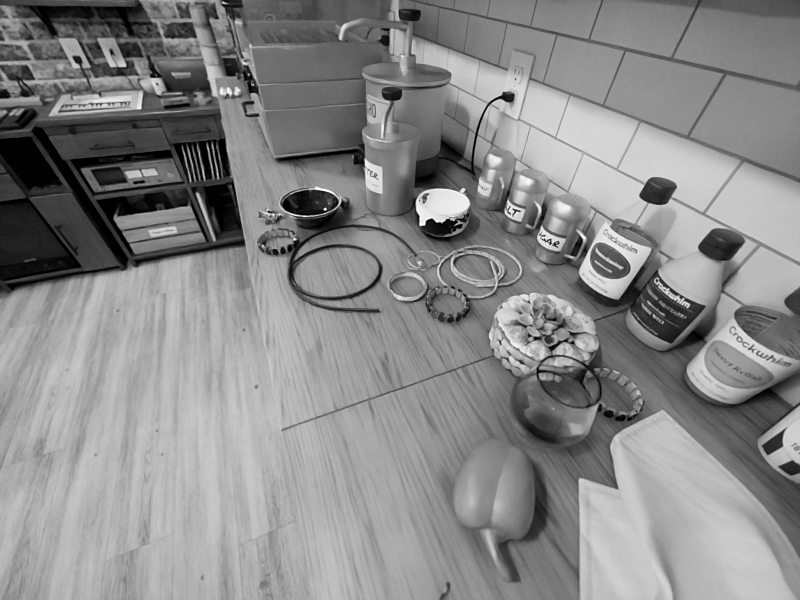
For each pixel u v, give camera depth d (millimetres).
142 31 1659
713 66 429
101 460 1226
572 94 615
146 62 1735
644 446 397
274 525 1107
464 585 303
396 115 742
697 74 446
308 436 391
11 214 1577
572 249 630
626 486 356
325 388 436
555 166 689
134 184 1713
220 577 1010
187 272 1959
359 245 657
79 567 1013
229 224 2144
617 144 564
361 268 608
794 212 396
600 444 399
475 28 800
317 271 598
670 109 483
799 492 370
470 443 393
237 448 1275
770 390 458
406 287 578
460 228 649
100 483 1173
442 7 893
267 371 1515
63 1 1404
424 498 351
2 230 1604
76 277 1892
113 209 1853
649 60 492
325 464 371
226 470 1219
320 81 817
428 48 999
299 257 613
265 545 1069
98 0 1445
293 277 584
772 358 364
